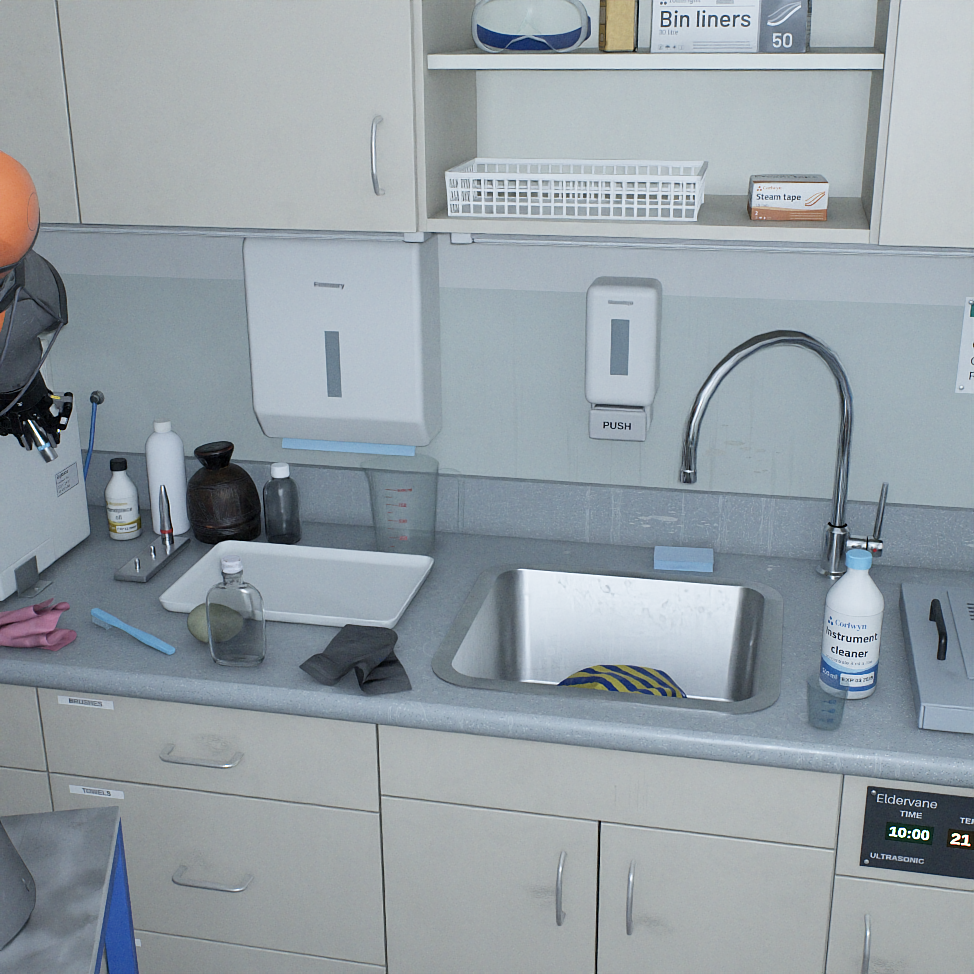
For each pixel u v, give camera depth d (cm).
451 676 180.0
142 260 228.3
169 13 179.0
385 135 178.0
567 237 184.1
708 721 168.6
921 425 208.3
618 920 179.8
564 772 174.1
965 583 207.8
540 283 214.3
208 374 232.7
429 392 215.2
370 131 178.3
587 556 219.4
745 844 171.6
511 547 223.4
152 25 180.1
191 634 193.5
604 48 177.5
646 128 201.9
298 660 185.4
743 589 206.7
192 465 237.1
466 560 218.3
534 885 181.0
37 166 190.6
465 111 199.7
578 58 172.9
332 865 187.4
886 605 200.5
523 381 220.3
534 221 179.3
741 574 211.9
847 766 162.2
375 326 208.8
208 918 195.6
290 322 211.8
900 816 165.1
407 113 176.4
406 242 204.2
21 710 190.6
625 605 211.9
